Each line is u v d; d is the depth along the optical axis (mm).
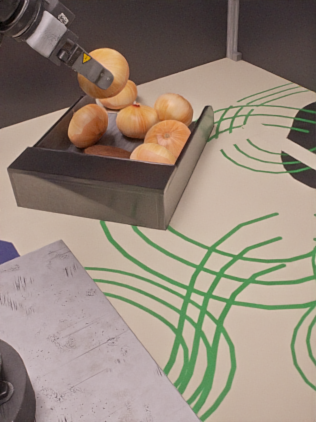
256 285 680
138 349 592
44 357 590
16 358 536
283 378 567
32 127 1071
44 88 1080
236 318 638
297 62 1134
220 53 1295
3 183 909
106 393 549
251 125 1023
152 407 533
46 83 1077
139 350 590
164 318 644
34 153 832
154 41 1171
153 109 970
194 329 628
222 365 585
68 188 787
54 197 809
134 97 1095
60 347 600
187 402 551
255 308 649
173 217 805
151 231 781
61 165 798
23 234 792
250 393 555
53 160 811
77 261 716
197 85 1189
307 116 1040
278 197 830
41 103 1094
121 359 582
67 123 961
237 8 1228
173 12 1160
